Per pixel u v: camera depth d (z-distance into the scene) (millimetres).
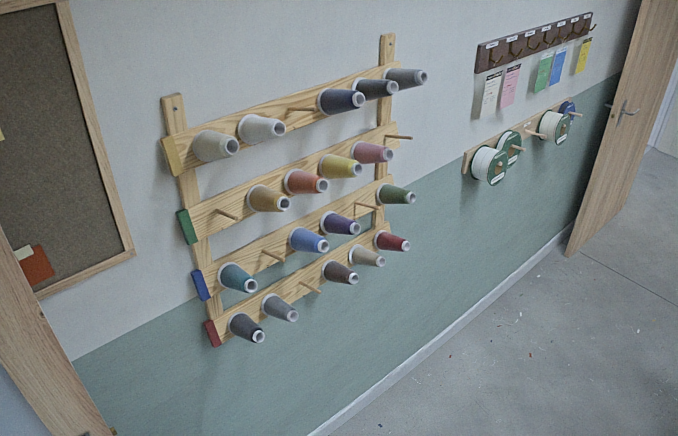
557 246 3149
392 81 1139
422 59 1403
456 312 2482
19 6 680
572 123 2426
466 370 2390
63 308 985
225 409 1538
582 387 2276
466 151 1796
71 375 903
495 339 2544
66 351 1035
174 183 1043
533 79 1921
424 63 1417
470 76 1607
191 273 1170
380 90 1153
